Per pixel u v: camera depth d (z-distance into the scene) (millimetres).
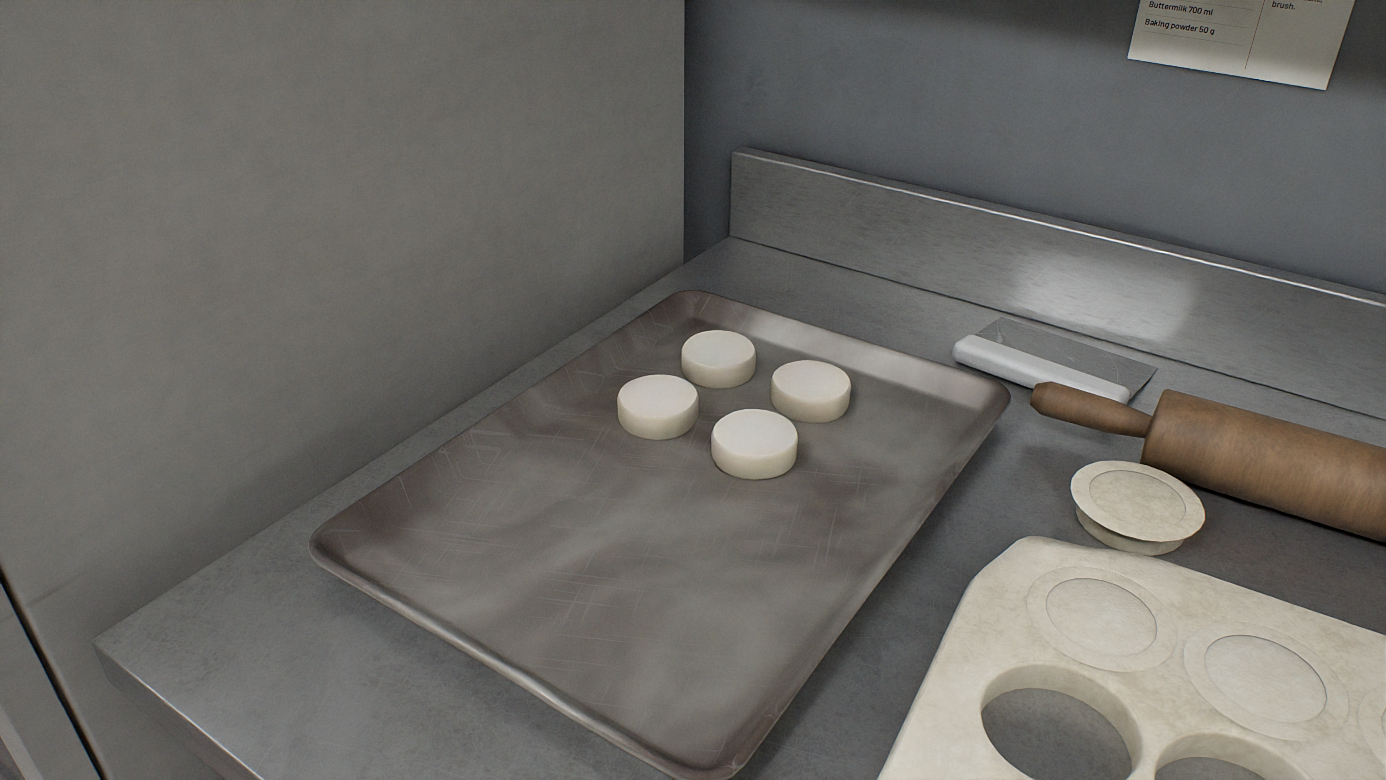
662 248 1072
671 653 588
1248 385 853
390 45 692
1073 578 617
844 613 589
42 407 564
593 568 650
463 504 705
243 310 658
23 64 500
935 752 508
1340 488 659
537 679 551
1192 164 832
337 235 705
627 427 776
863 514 698
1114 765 526
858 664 586
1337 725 520
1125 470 713
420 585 635
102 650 590
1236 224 833
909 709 558
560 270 934
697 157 1123
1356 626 583
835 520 693
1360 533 670
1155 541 657
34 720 618
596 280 988
